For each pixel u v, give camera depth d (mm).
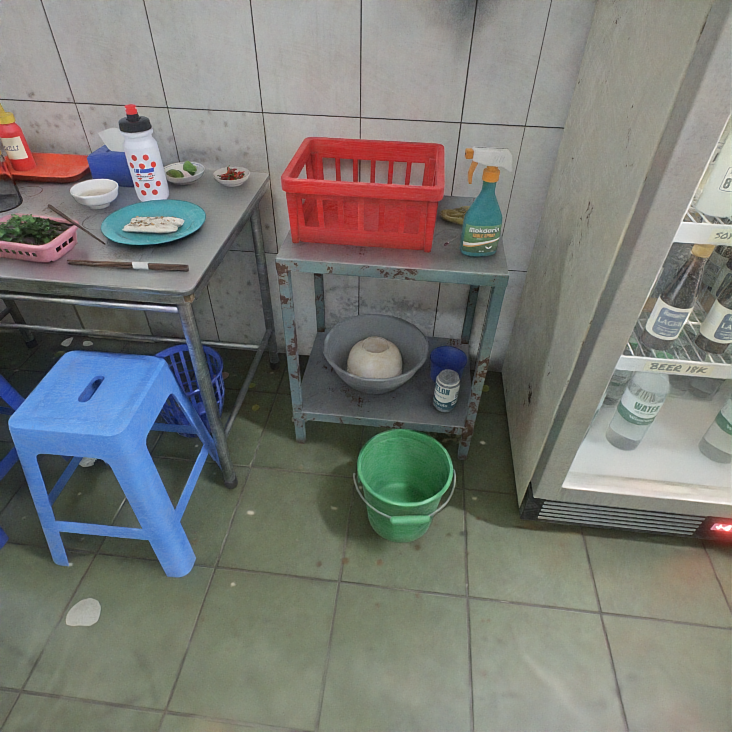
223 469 1340
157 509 1091
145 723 990
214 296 1695
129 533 1127
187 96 1291
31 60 1277
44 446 994
